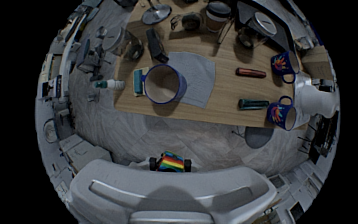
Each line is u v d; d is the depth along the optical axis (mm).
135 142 1205
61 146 591
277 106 224
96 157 950
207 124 1078
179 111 293
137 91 253
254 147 619
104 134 1242
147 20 213
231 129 1074
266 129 567
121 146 1253
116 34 125
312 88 143
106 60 956
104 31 653
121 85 262
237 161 1178
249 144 617
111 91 1060
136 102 296
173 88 268
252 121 285
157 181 69
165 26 231
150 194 52
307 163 1020
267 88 255
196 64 255
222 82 266
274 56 205
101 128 1221
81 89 1090
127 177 63
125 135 1194
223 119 290
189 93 278
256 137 586
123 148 1257
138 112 303
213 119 292
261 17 93
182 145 1158
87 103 1143
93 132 1274
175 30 234
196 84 271
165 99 236
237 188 61
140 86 255
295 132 1014
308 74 190
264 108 272
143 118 1112
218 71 259
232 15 175
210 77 261
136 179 64
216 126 1077
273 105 245
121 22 791
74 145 949
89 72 1004
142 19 212
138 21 222
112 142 1258
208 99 280
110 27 800
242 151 1136
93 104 1133
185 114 294
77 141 1115
